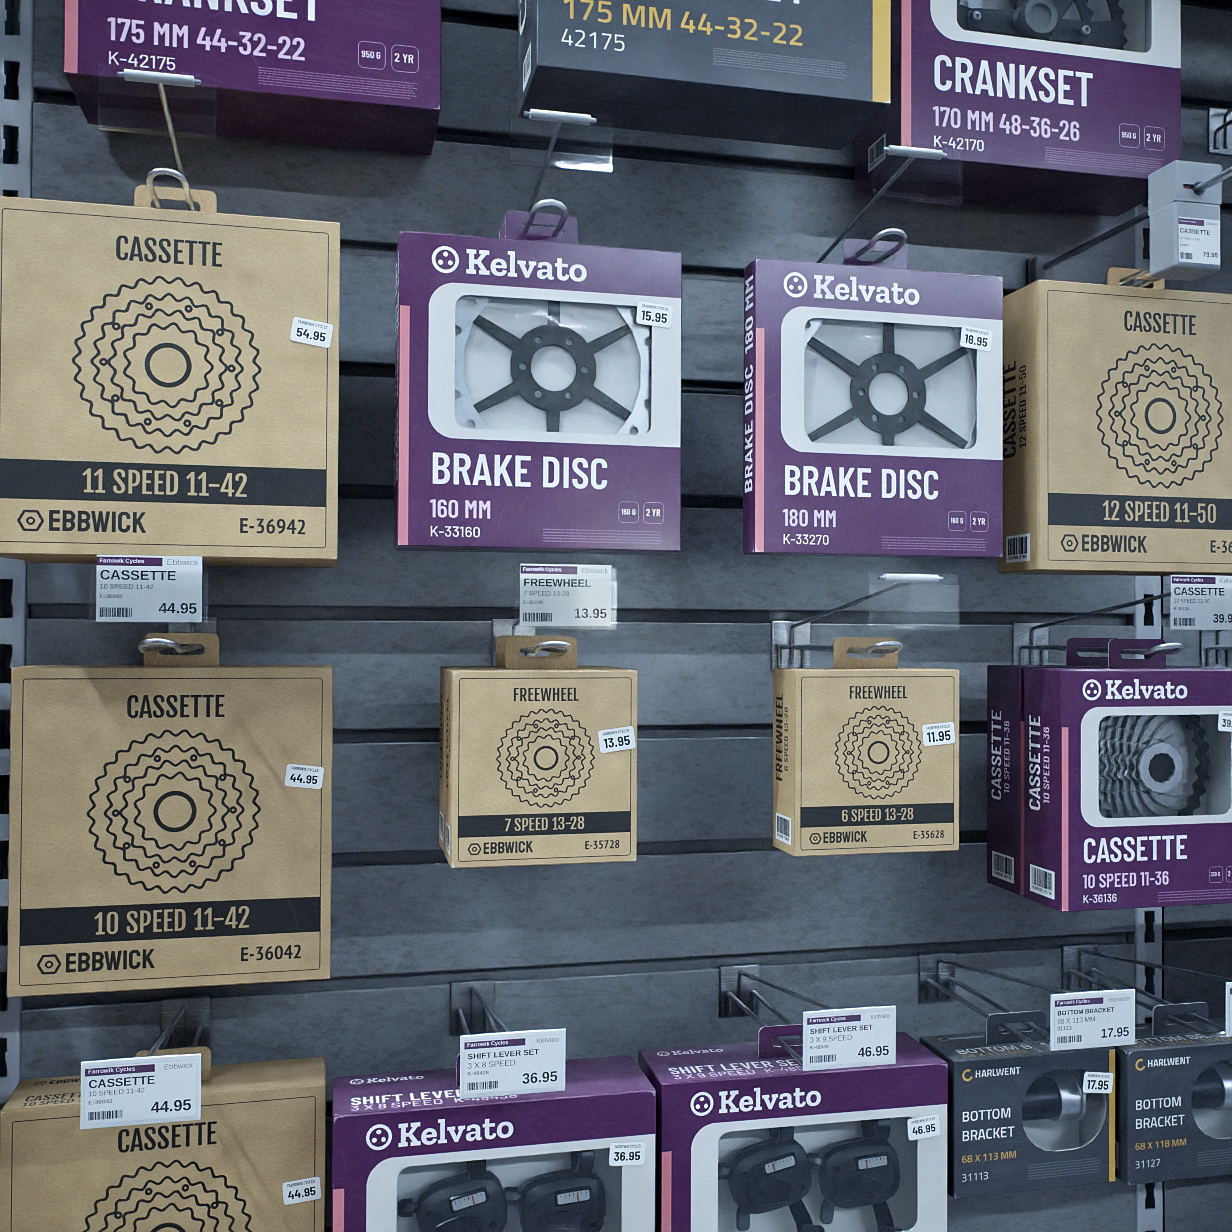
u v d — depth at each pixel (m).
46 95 0.967
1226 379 0.989
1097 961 1.152
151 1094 0.740
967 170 1.033
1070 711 0.945
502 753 0.857
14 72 1.004
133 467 0.789
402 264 0.839
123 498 0.788
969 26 1.042
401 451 0.837
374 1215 0.834
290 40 0.895
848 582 1.101
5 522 0.772
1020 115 1.024
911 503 0.922
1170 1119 0.974
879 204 1.113
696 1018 1.063
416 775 1.012
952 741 0.926
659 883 1.057
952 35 1.011
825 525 0.906
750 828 1.077
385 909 1.005
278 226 0.812
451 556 1.021
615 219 1.057
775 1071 0.916
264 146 0.992
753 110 0.912
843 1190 0.925
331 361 0.818
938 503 0.927
